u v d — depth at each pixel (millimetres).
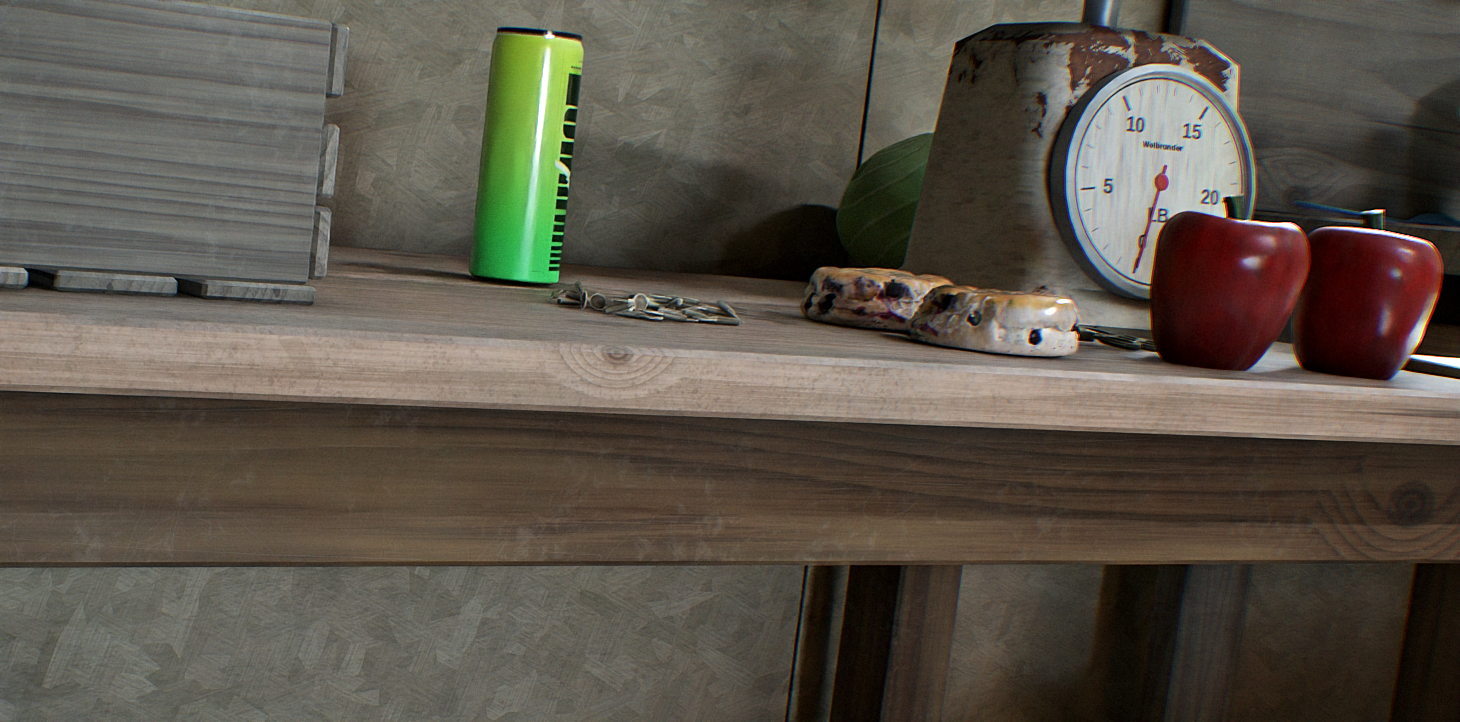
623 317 1132
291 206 977
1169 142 1424
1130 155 1413
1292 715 2269
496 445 975
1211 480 1199
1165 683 2013
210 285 964
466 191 1694
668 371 951
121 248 940
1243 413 1128
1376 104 2126
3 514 871
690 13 1763
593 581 1816
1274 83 2054
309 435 929
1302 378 1198
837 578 1942
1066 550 1155
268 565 934
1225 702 2045
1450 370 1354
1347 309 1245
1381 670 2325
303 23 964
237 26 949
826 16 1828
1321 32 2072
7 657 1581
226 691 1671
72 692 1610
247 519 922
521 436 980
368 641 1723
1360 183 2134
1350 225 1823
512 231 1317
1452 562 1314
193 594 1643
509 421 976
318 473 935
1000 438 1119
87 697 1617
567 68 1309
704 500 1036
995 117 1453
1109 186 1408
